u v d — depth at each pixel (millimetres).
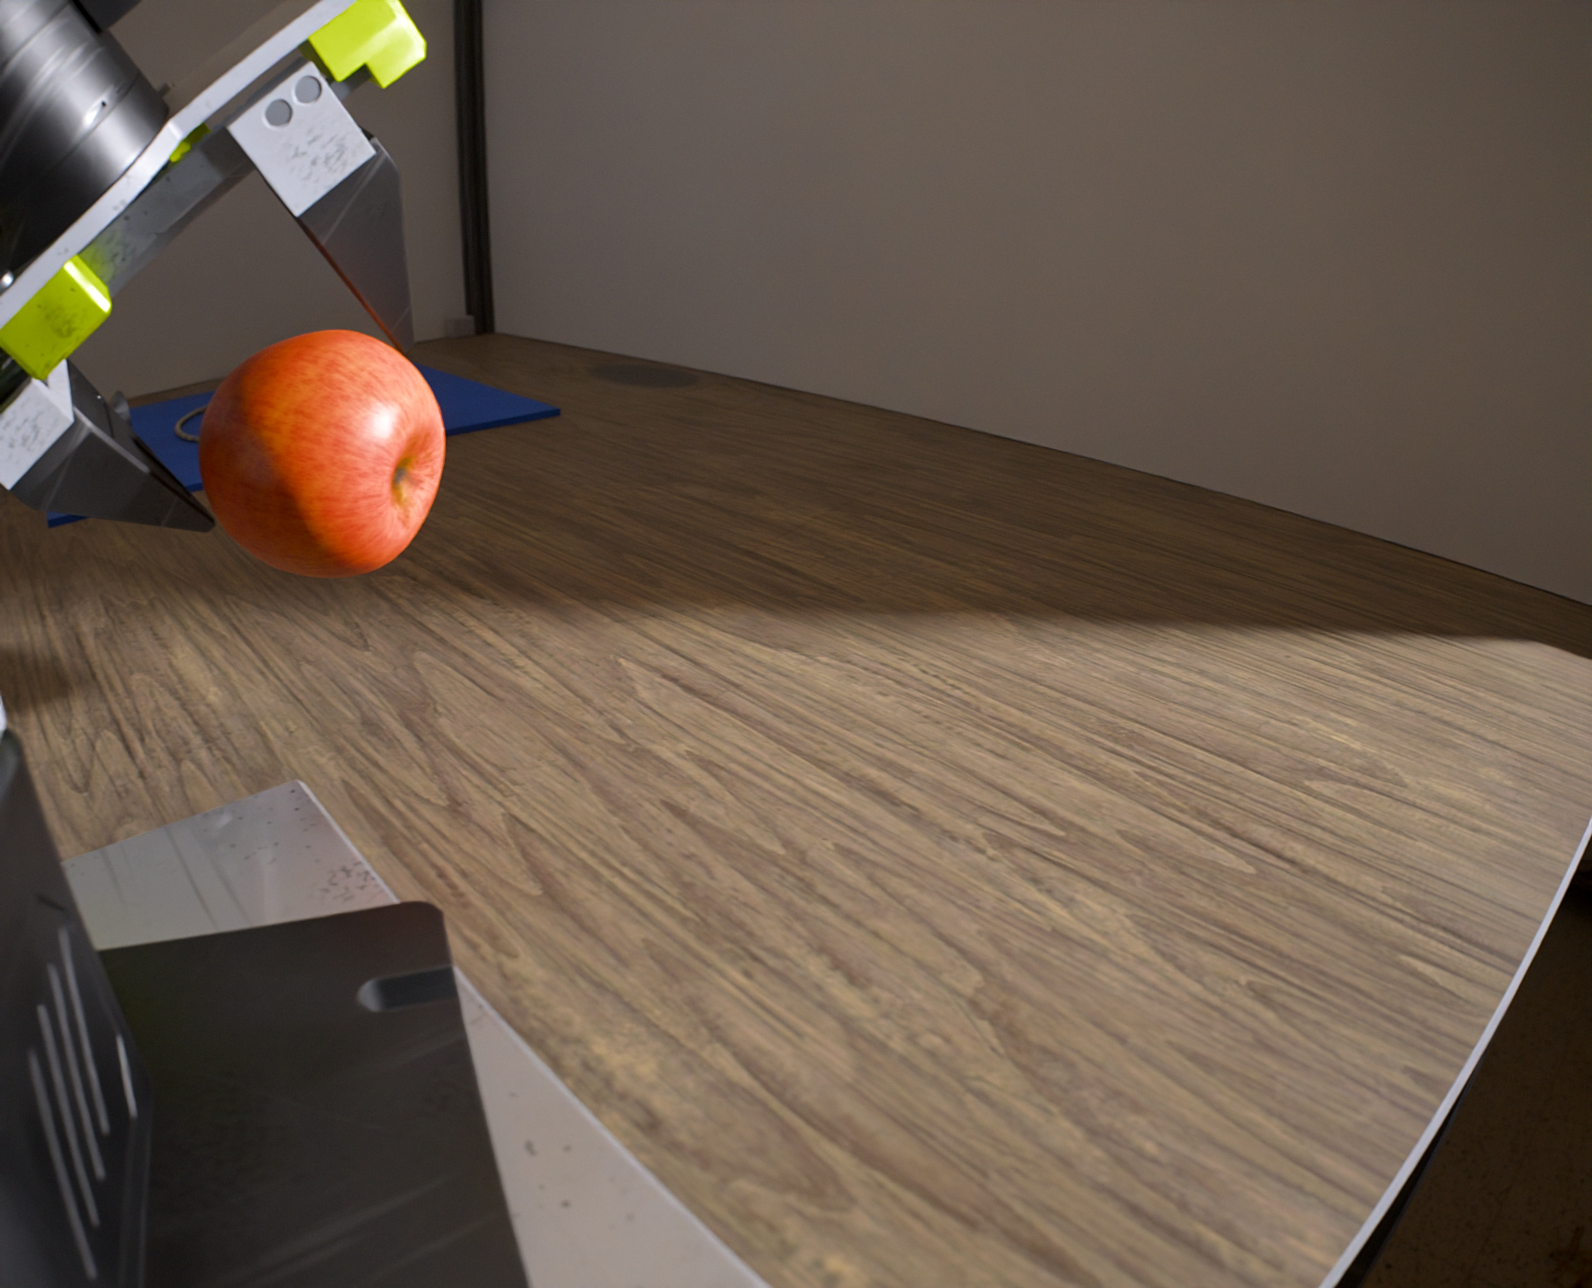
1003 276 540
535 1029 183
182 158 199
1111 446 521
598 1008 189
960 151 535
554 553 408
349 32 210
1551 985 1152
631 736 281
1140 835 237
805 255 642
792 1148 160
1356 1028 176
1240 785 255
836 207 612
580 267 829
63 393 217
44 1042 104
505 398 658
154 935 184
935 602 362
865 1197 151
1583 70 299
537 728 285
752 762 269
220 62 203
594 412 632
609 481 497
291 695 301
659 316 768
